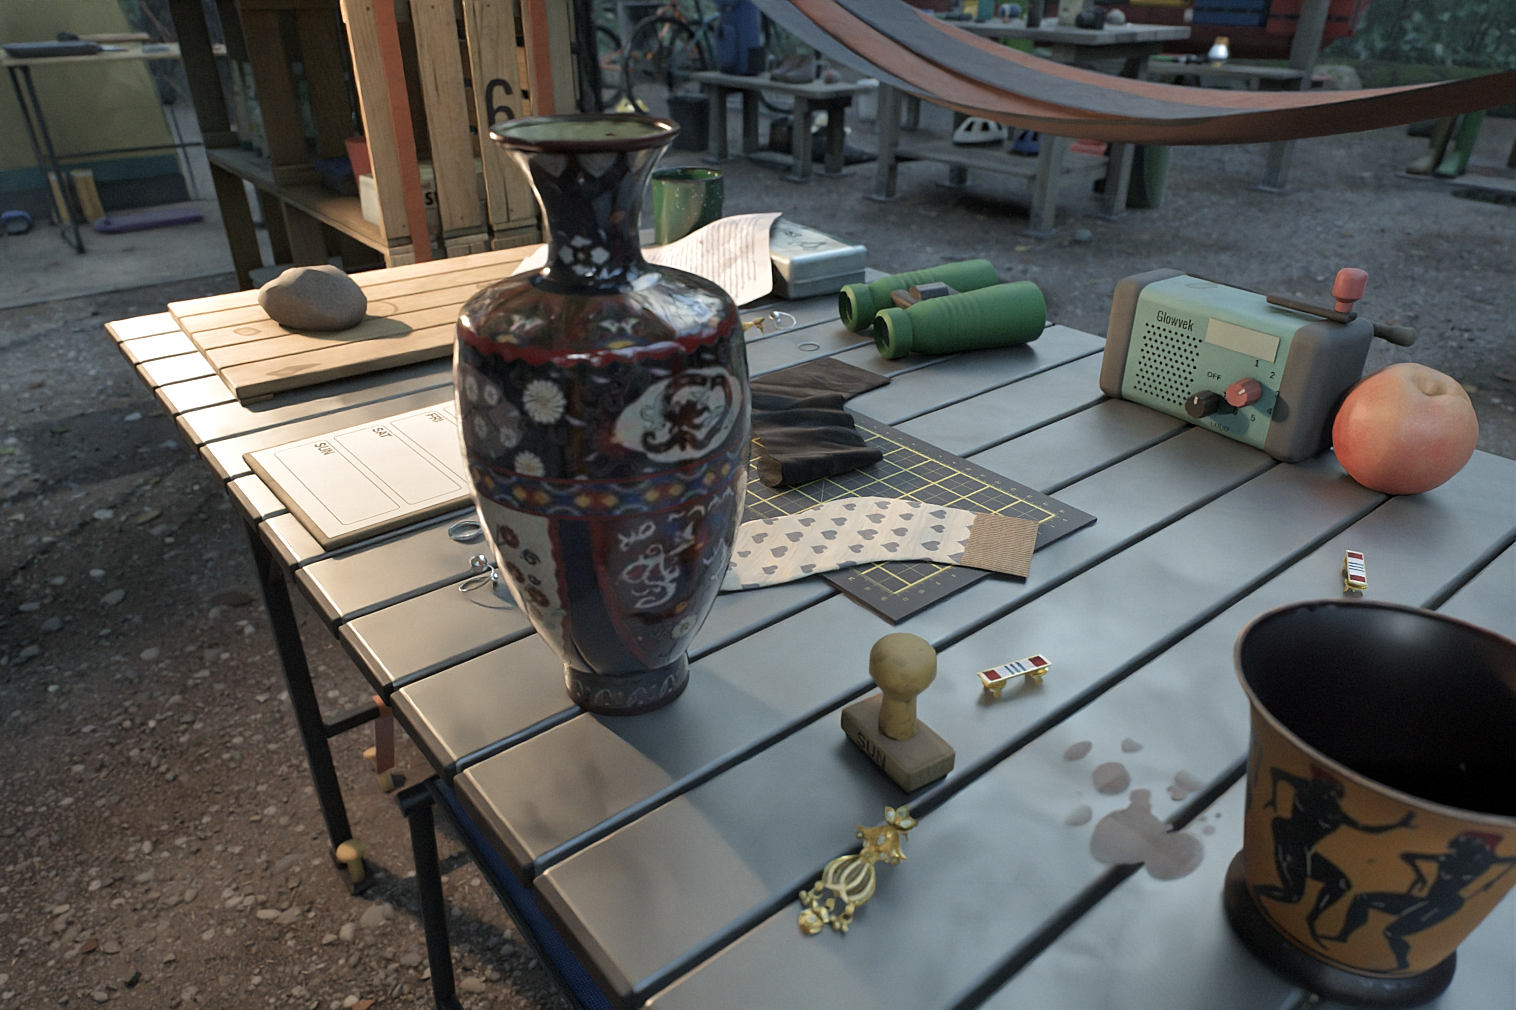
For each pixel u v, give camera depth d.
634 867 0.386
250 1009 1.133
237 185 2.170
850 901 0.367
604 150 0.344
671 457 0.376
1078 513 0.629
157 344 0.905
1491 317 3.333
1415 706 0.358
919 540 0.594
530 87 1.480
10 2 4.163
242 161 1.980
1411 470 0.626
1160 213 4.681
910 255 4.008
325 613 0.539
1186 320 0.724
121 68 4.481
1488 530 0.617
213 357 0.833
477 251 1.522
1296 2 4.939
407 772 1.459
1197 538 0.608
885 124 4.780
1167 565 0.580
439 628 0.524
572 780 0.427
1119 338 0.773
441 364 0.863
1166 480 0.675
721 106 5.715
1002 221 4.536
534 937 0.709
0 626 1.775
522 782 0.426
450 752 0.443
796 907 0.370
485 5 1.397
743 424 0.405
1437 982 0.334
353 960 1.182
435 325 0.909
